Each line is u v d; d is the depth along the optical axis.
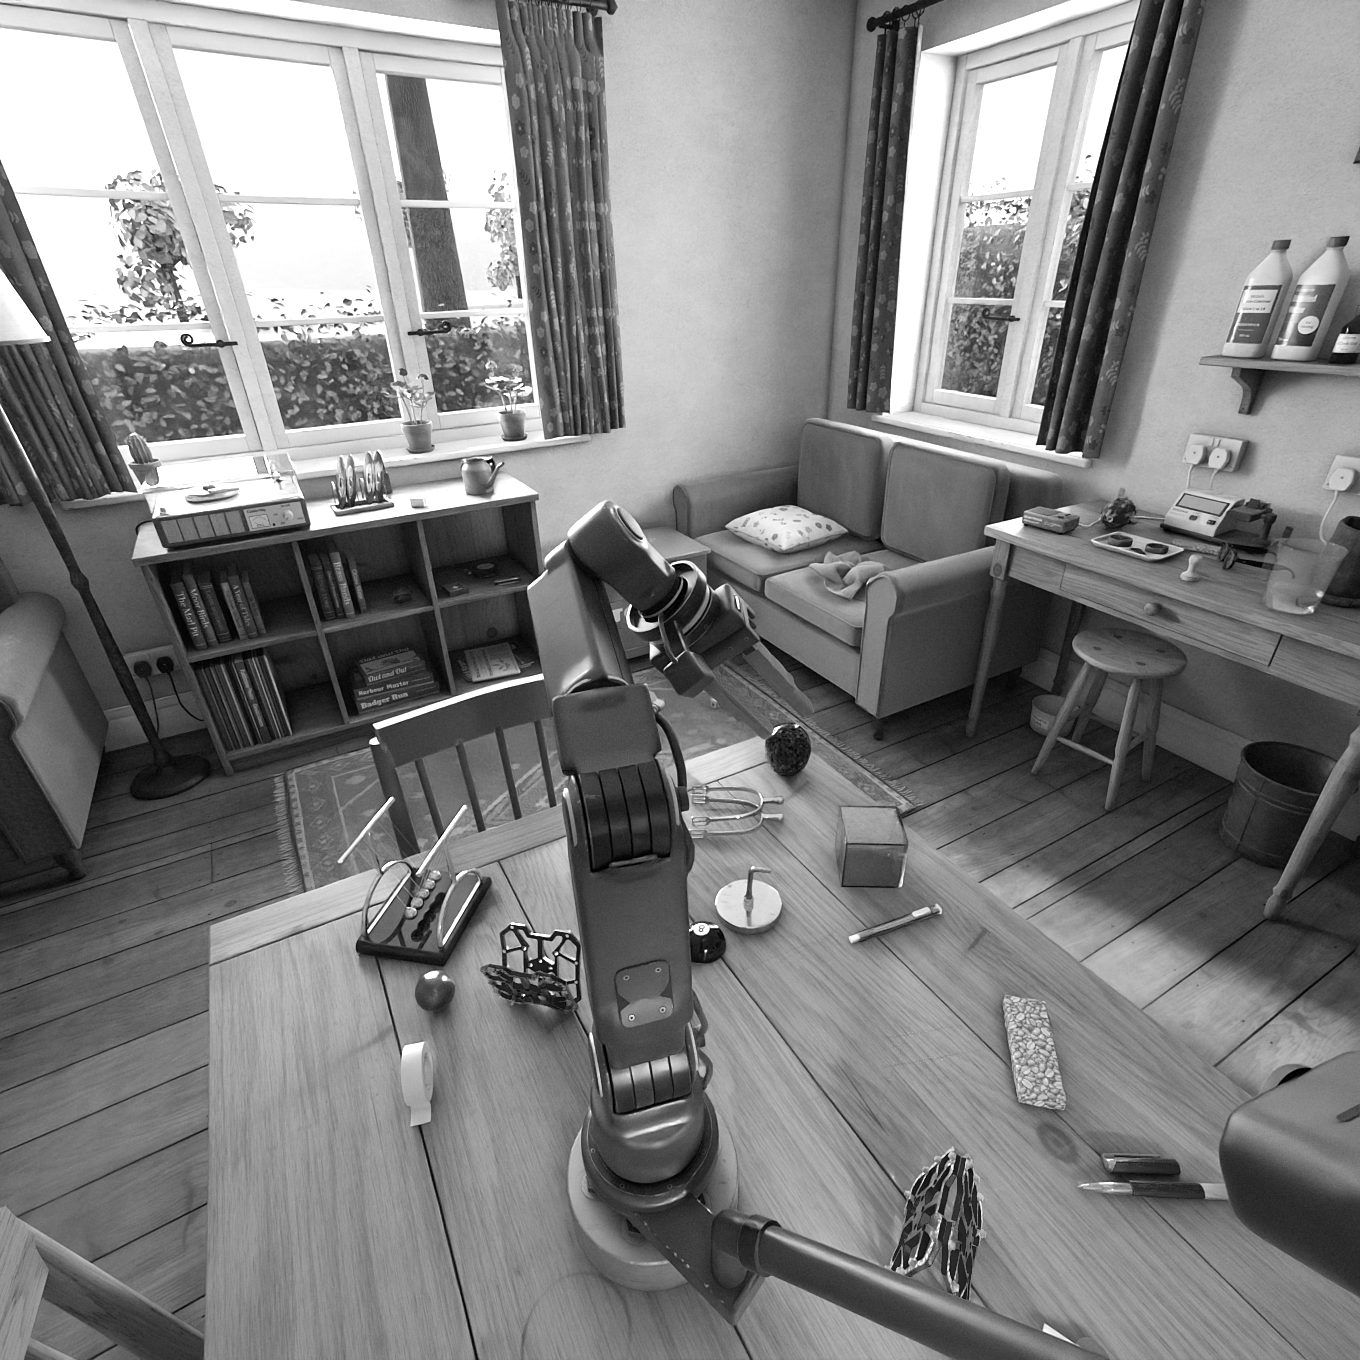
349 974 0.868
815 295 3.289
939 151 2.868
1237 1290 0.593
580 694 0.443
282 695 2.664
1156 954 1.788
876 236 2.932
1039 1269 0.603
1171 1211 0.639
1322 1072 0.277
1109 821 2.215
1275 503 2.084
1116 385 2.302
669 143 2.719
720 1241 0.493
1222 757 2.376
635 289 2.886
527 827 1.094
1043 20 2.371
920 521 2.805
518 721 1.237
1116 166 2.134
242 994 0.846
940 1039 0.783
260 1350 0.568
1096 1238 0.621
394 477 2.742
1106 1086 0.735
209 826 2.267
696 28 2.604
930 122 2.796
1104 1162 0.667
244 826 2.264
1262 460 2.083
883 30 2.771
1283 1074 0.278
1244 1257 0.611
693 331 3.079
